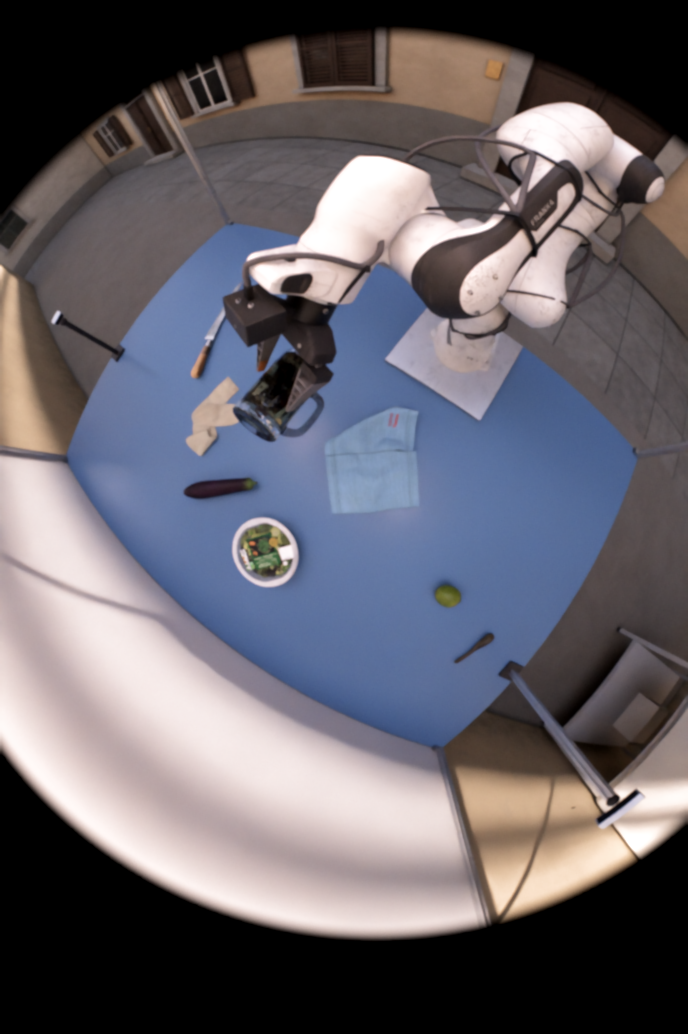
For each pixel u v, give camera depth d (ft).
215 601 2.281
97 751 0.449
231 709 1.560
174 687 1.383
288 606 2.284
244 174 5.192
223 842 0.400
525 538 2.310
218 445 2.340
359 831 0.874
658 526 4.694
